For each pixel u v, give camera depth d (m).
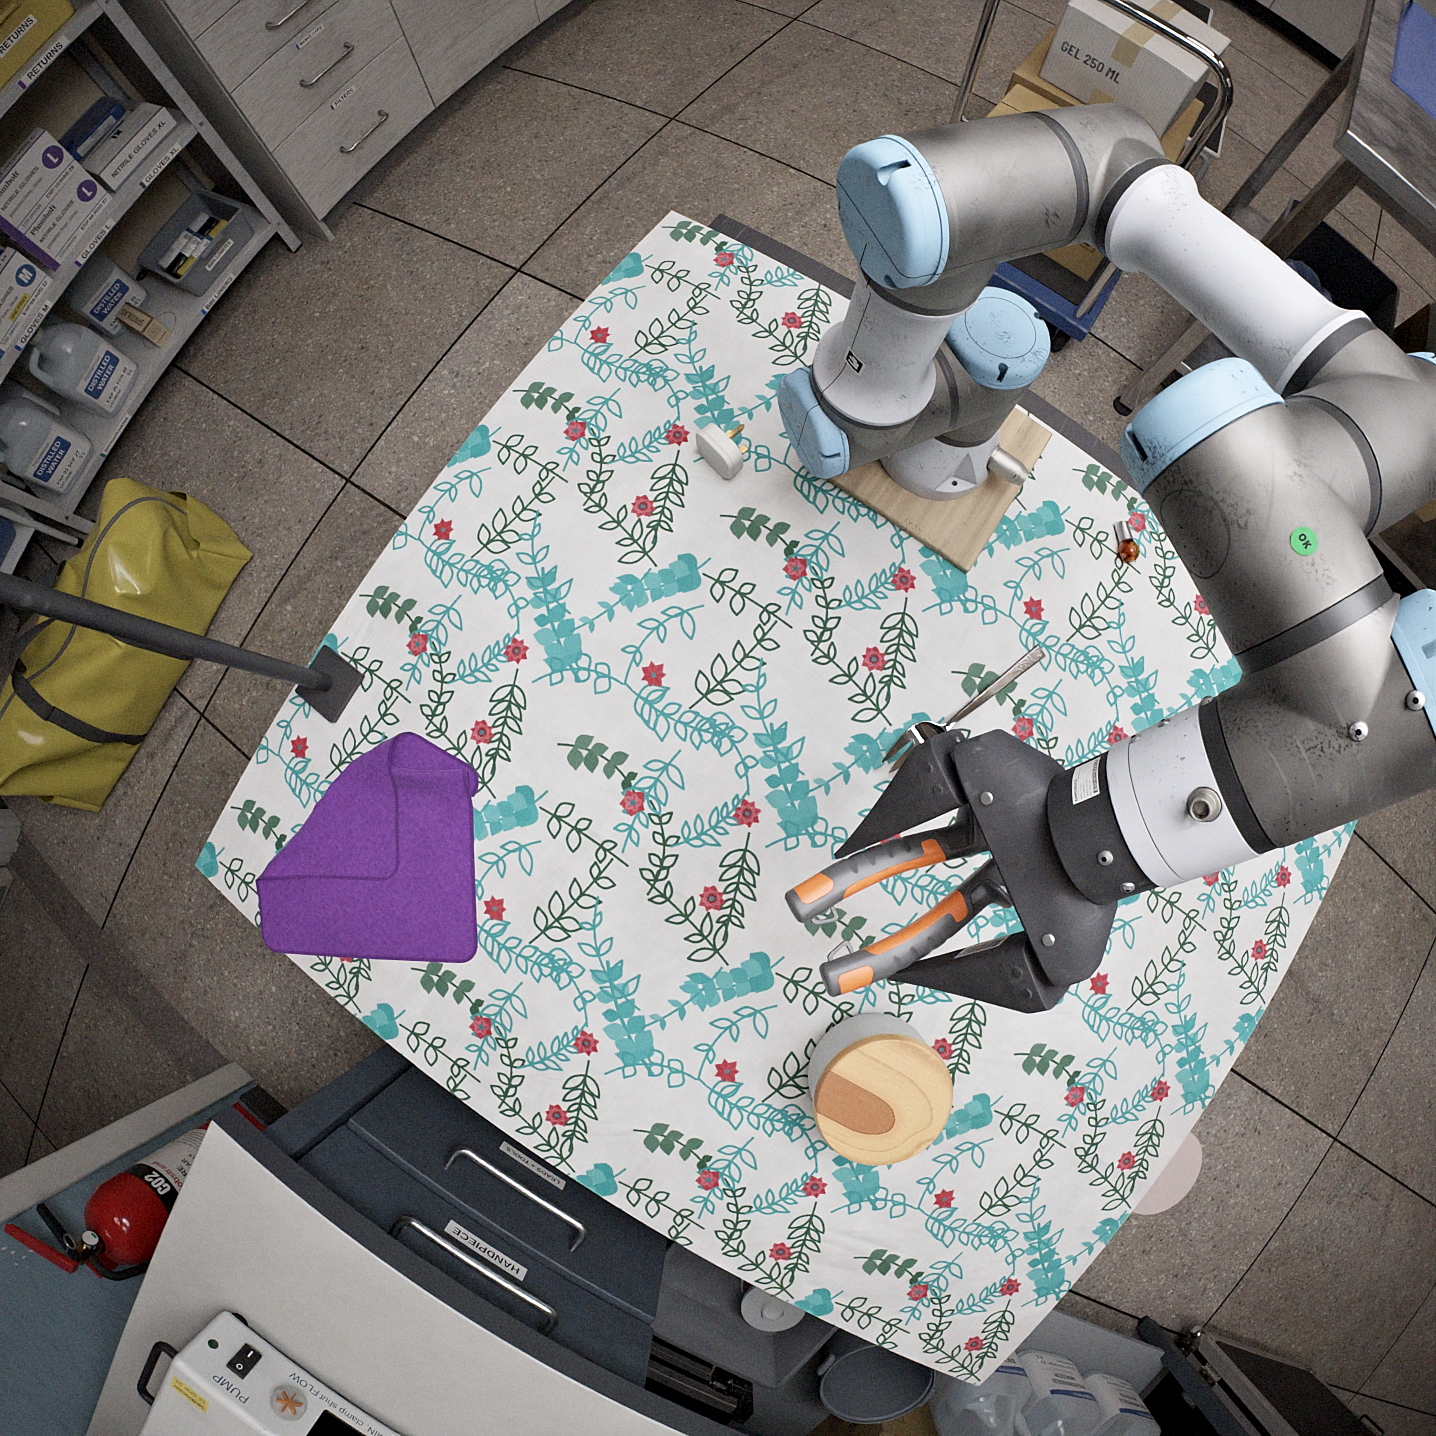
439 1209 0.648
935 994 0.651
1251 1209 1.298
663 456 0.697
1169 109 0.959
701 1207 0.636
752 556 0.687
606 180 1.525
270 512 1.462
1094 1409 0.961
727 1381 1.058
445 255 1.513
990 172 0.251
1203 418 0.188
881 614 0.681
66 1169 0.789
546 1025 0.653
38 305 0.978
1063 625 0.678
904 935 0.363
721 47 1.570
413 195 1.534
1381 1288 1.253
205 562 1.319
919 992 0.652
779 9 1.587
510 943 0.660
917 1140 0.550
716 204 1.513
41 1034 1.364
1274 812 0.198
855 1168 0.638
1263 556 0.185
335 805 0.665
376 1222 0.572
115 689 1.227
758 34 1.575
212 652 0.480
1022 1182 0.633
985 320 0.479
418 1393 0.461
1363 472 0.177
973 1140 0.638
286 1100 1.353
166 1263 0.470
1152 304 1.484
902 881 0.661
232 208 1.315
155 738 1.423
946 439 0.593
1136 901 0.655
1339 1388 1.222
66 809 1.412
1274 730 0.195
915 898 0.659
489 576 0.689
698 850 0.665
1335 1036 1.331
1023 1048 0.645
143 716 1.338
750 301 0.711
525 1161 0.828
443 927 0.661
